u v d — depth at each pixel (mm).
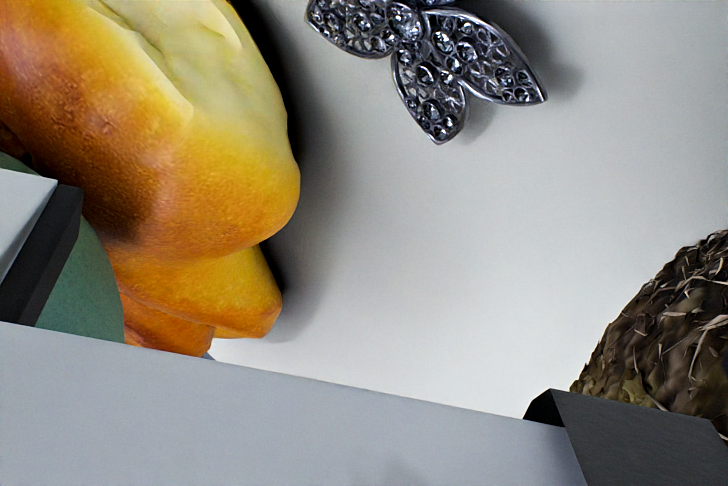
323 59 236
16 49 229
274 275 312
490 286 249
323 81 241
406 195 248
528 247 232
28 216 86
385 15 202
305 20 221
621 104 191
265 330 306
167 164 234
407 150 237
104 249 257
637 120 191
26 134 237
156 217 244
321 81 241
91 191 240
